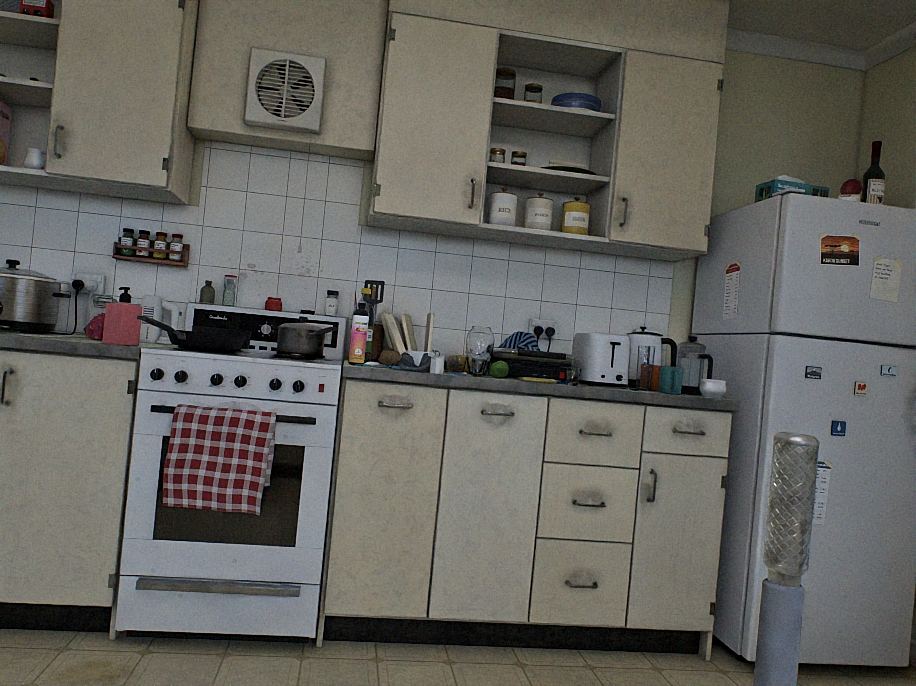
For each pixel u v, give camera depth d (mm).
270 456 2201
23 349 2175
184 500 2120
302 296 2851
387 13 2735
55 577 2171
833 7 2796
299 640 2313
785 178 2683
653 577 2433
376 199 2588
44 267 2718
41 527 2165
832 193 3175
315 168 2857
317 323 2779
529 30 2687
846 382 2448
